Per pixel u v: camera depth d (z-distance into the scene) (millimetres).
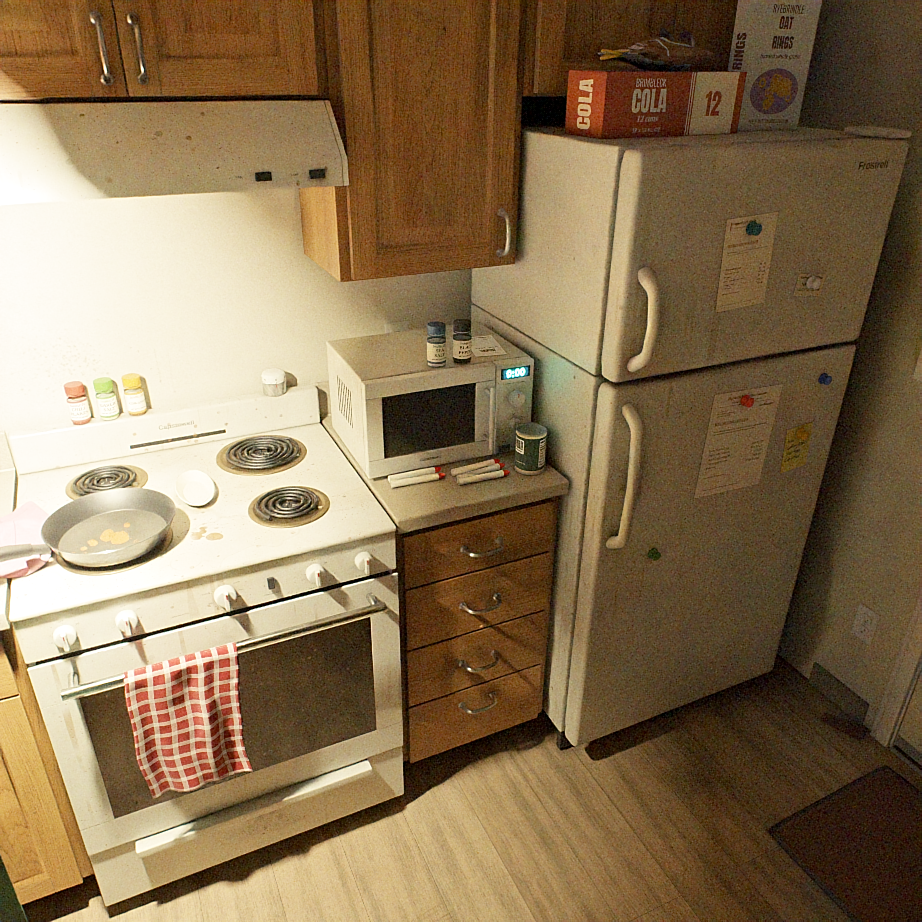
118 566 1563
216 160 1442
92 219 1781
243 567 1587
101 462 1959
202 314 1977
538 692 2234
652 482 1861
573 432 1867
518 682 2177
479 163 1774
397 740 1997
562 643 2131
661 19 1809
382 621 1802
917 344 2019
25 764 1613
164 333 1957
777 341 1838
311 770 1910
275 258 1996
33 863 1737
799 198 1677
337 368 1954
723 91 1737
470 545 1881
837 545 2379
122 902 1888
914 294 2001
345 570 1709
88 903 1885
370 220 1717
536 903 1897
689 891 1929
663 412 1777
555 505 1974
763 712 2460
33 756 1613
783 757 2302
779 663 2660
